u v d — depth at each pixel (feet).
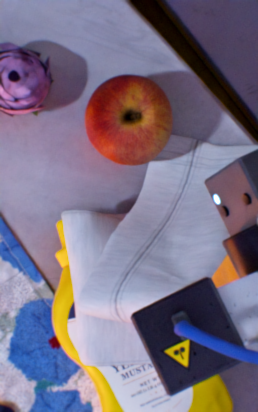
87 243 2.507
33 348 2.713
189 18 3.230
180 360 1.577
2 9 2.765
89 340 2.501
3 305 2.717
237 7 3.233
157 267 2.356
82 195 2.744
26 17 2.764
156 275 2.316
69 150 2.749
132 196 2.744
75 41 2.762
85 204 2.743
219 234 2.390
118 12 2.766
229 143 2.751
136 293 2.274
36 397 2.707
